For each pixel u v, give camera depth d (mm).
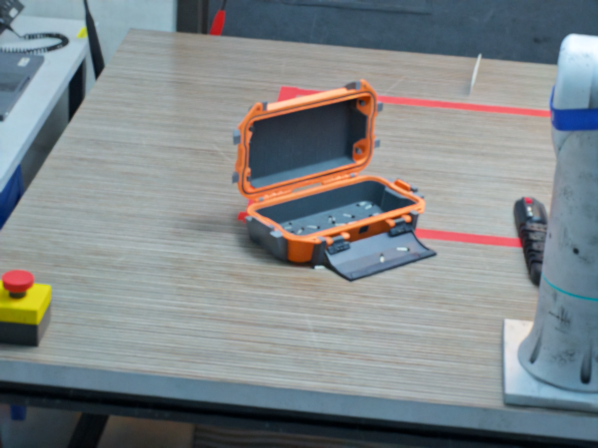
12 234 2367
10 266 2275
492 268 2359
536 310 2069
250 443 3389
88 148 2674
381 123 2853
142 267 2296
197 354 2084
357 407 2024
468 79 3086
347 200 2507
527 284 2319
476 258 2386
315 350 2111
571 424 2005
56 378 2048
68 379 2047
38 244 2343
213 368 2054
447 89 3030
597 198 1938
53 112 3629
